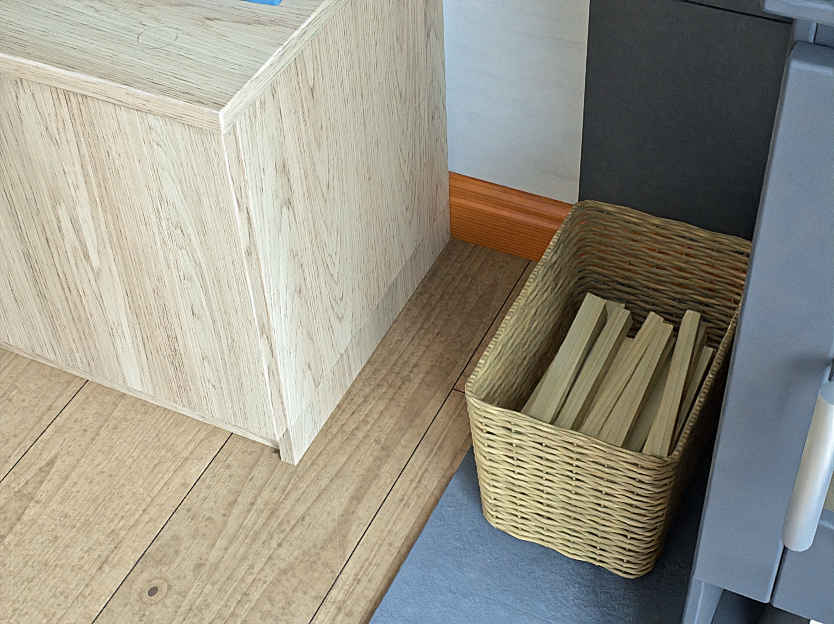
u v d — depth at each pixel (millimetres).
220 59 1077
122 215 1193
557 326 1376
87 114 1118
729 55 1293
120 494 1372
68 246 1265
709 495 890
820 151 670
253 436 1410
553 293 1338
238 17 1120
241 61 1074
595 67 1373
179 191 1133
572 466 1166
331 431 1420
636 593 1249
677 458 1112
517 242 1587
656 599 1244
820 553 879
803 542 804
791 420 808
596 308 1340
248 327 1222
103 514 1354
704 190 1417
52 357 1423
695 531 1296
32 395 1474
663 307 1389
